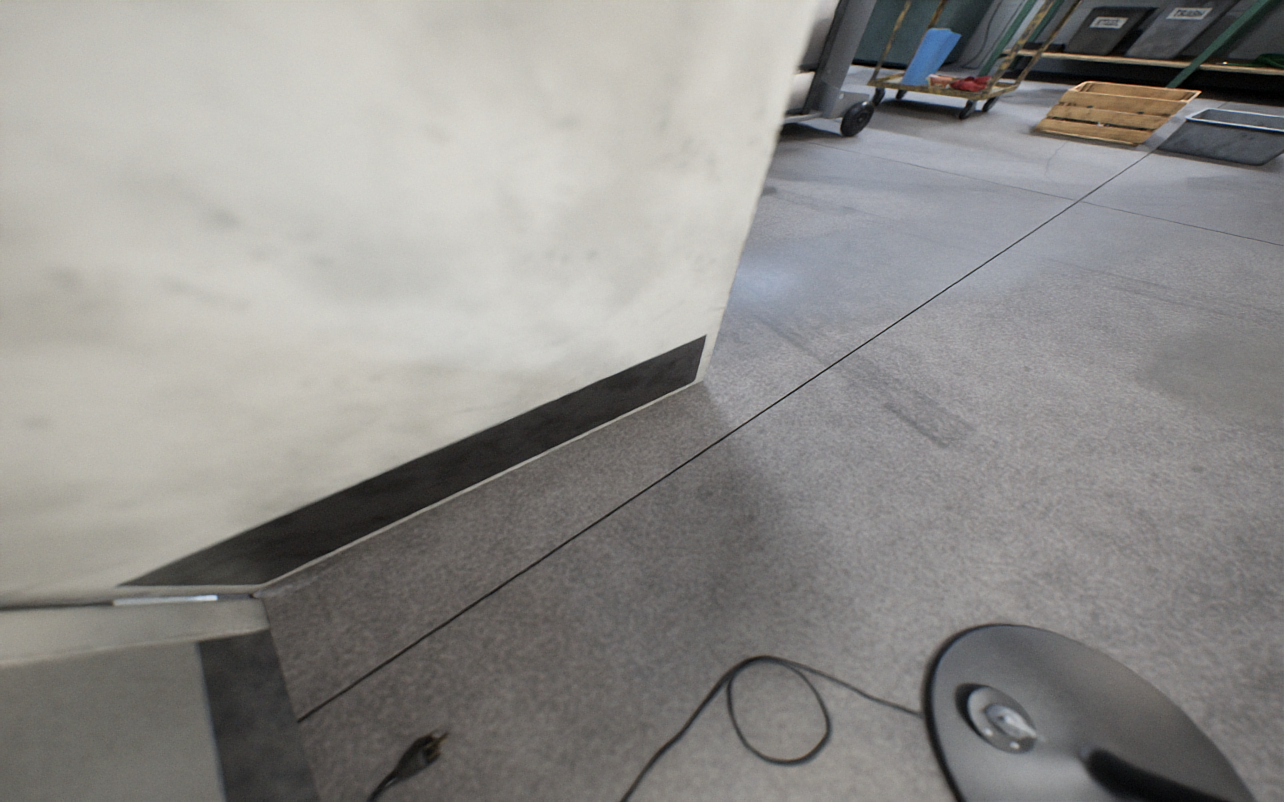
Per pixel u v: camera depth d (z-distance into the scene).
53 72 0.153
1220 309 0.996
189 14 0.159
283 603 0.572
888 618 0.543
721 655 0.518
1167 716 0.454
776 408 0.804
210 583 0.494
